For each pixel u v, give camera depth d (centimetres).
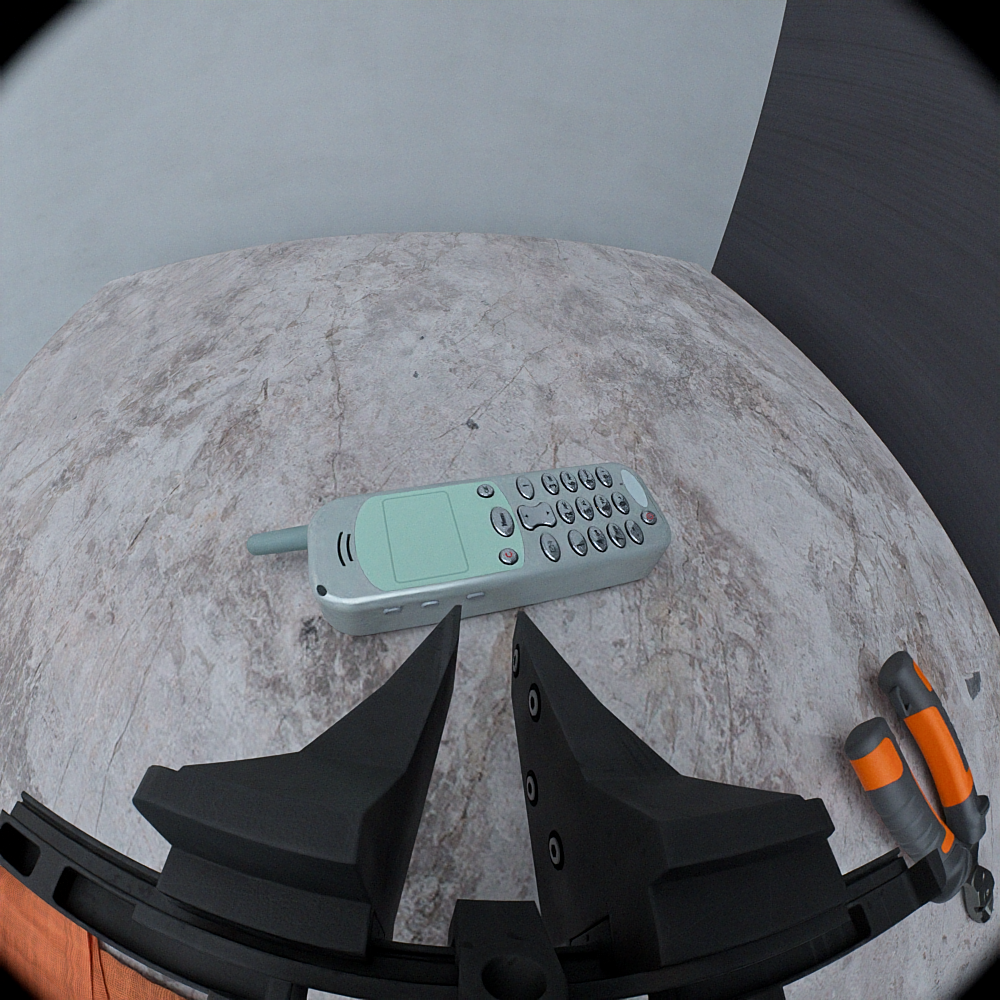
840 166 28.4
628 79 34.2
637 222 51.1
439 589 13.8
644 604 16.9
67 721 10.1
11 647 10.9
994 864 7.0
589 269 40.6
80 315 30.1
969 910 5.7
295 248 39.1
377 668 14.2
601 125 39.6
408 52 29.8
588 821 5.6
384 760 5.8
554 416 23.6
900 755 10.0
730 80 32.6
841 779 12.2
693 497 21.0
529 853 10.8
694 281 44.6
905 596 18.5
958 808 9.0
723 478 22.3
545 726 7.9
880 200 25.4
